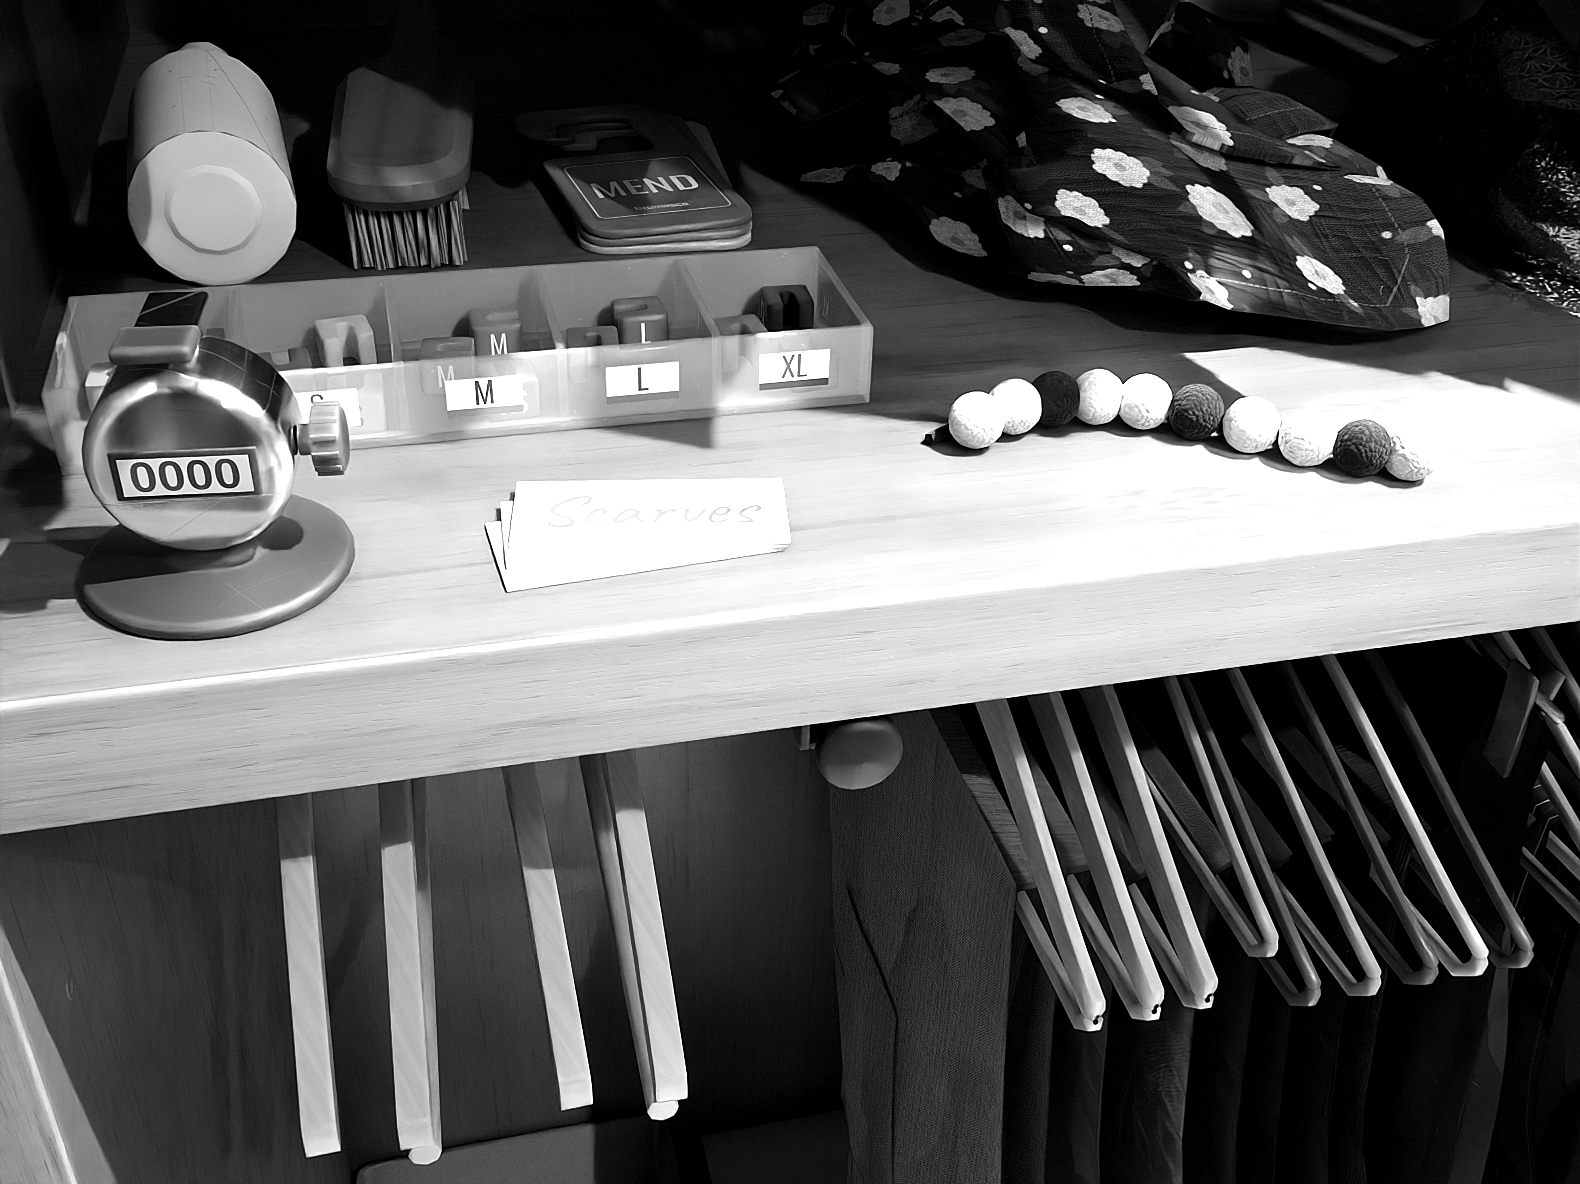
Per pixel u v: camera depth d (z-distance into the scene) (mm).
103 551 417
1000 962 773
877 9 673
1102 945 733
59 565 420
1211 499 464
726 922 1296
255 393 388
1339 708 873
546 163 660
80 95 667
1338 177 565
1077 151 543
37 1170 449
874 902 1010
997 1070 797
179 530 397
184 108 562
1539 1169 952
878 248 617
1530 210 604
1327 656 796
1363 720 774
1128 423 495
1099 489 467
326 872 1168
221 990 758
